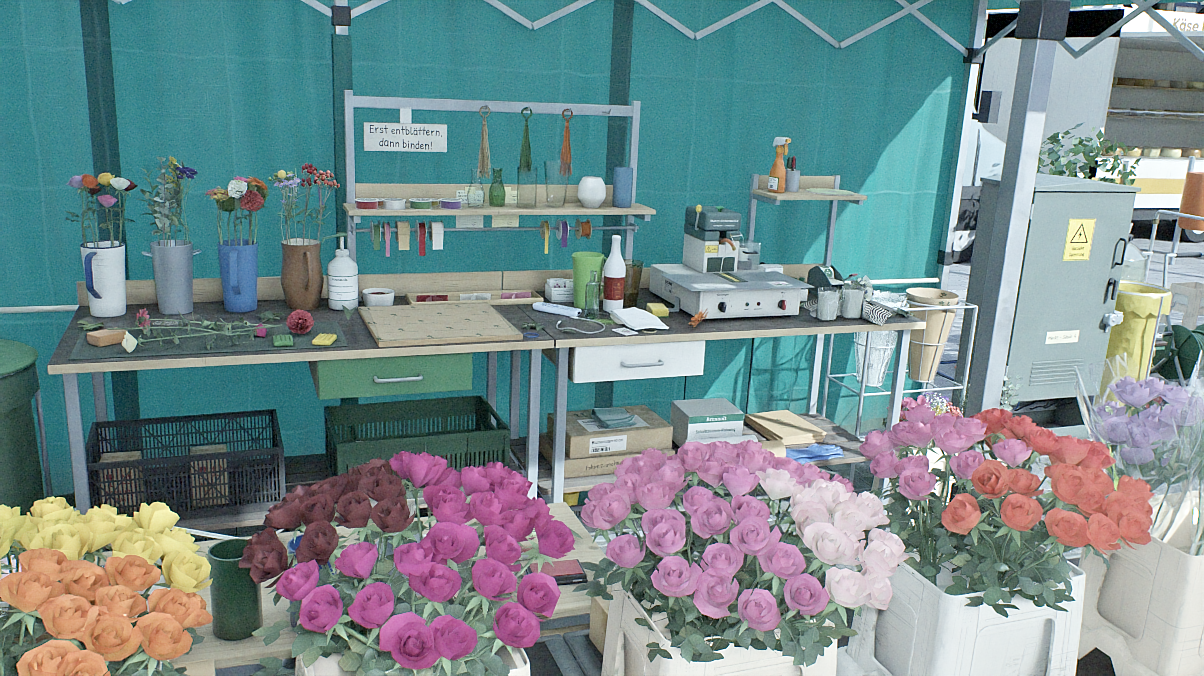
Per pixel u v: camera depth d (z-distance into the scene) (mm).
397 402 3859
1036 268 4796
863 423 5161
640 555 1205
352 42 3815
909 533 1488
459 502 1140
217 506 3341
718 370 4782
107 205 3264
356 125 3896
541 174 4190
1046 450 1404
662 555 1192
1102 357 5100
